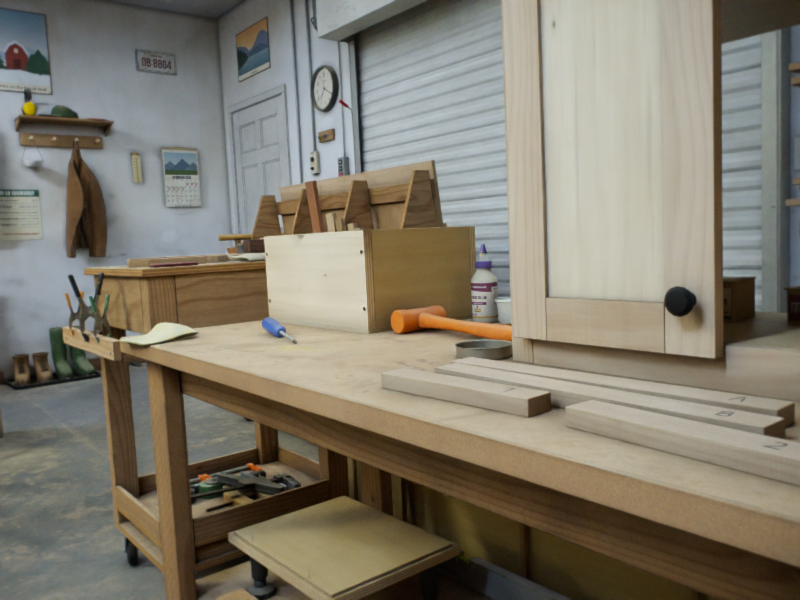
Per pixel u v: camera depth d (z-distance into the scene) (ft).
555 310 2.904
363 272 4.337
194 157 18.806
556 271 2.908
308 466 6.825
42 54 16.453
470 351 3.258
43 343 16.727
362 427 2.537
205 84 19.012
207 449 10.125
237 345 4.132
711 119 2.315
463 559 4.819
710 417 1.897
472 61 11.640
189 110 18.759
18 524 7.632
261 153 17.881
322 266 4.705
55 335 16.362
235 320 5.578
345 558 4.258
